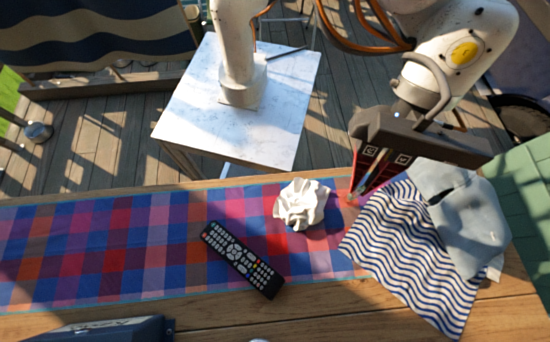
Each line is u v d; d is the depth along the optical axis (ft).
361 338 1.308
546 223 3.644
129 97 5.685
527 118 4.938
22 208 1.616
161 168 4.945
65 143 5.206
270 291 1.339
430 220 1.512
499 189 4.440
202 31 5.331
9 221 1.582
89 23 4.193
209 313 1.363
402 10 0.758
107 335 1.010
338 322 1.339
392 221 1.545
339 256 1.473
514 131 5.200
